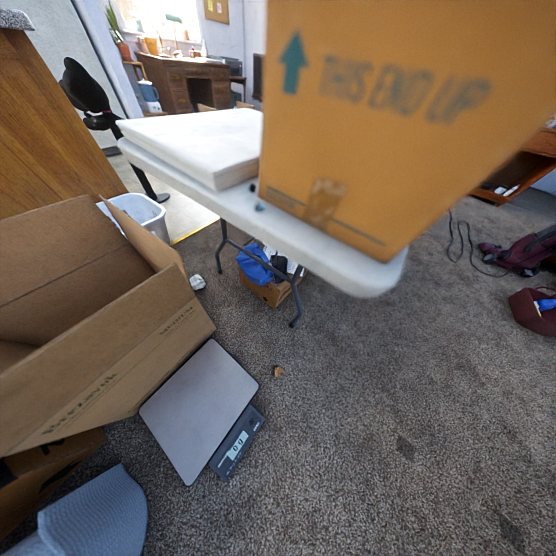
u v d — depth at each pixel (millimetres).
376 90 145
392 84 137
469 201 2200
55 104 703
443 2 105
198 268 1092
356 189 203
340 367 825
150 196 1415
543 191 2766
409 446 676
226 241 750
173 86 2082
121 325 343
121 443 596
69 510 382
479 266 1408
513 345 994
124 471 552
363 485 598
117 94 1682
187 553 481
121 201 1040
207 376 701
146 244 504
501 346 988
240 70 2751
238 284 1048
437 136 140
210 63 2236
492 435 724
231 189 326
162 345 531
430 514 572
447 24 109
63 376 302
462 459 667
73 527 362
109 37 1389
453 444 691
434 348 932
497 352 957
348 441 662
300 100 183
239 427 618
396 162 166
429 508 581
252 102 3462
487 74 111
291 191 263
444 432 713
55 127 733
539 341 1030
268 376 771
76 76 842
